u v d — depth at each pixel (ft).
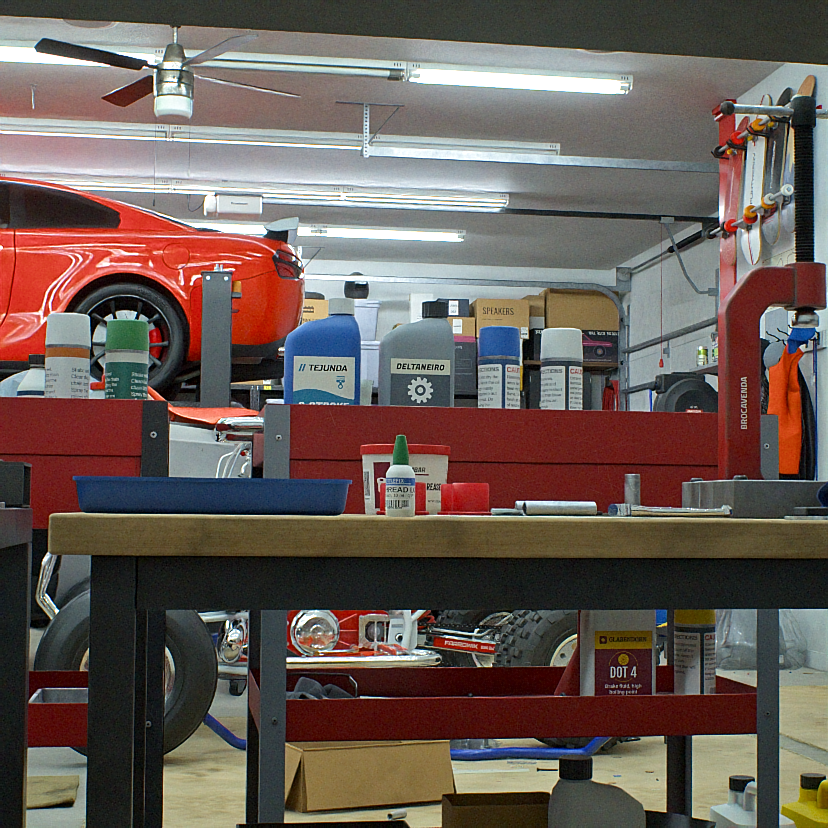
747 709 7.458
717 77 26.123
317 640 15.895
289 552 4.345
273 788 7.057
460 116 28.929
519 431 7.359
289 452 7.173
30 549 6.272
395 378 7.428
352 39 24.234
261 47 24.694
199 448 19.603
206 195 36.455
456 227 40.293
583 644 7.615
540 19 0.562
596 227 40.083
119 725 4.334
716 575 4.676
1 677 6.134
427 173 33.865
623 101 27.738
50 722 6.840
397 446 4.548
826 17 0.555
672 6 0.545
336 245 43.213
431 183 34.898
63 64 25.707
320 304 43.908
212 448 19.816
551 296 45.310
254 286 28.705
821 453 23.558
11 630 6.152
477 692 8.651
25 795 6.217
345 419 7.226
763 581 4.700
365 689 8.549
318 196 35.231
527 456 7.358
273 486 4.694
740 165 26.570
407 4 0.547
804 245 6.056
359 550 4.378
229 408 20.596
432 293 46.185
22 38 24.278
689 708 7.411
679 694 7.696
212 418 20.235
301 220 39.518
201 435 19.807
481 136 30.462
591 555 4.490
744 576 4.691
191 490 4.655
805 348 24.101
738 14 0.553
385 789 12.143
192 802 12.309
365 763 12.141
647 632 7.595
